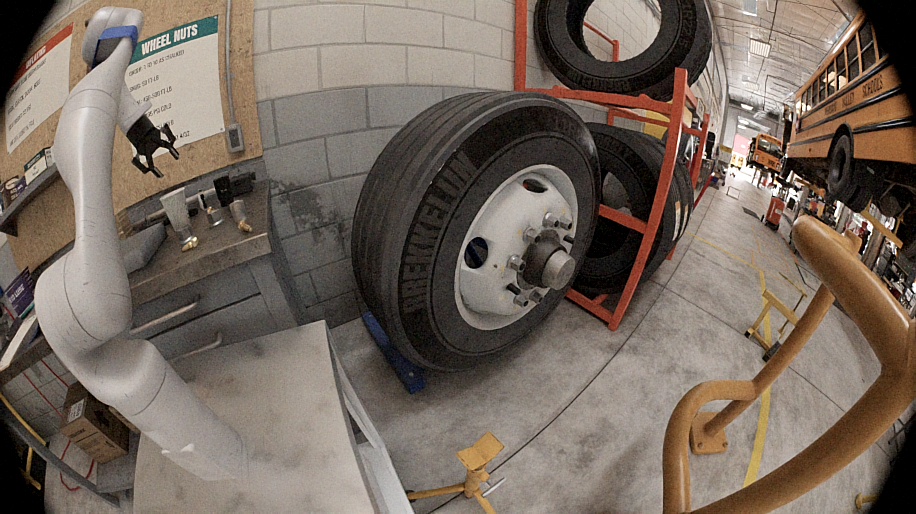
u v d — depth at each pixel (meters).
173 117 0.528
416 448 0.895
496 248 0.713
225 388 0.325
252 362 0.382
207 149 0.683
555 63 1.223
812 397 0.576
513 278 0.803
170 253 0.381
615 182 2.853
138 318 0.319
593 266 1.515
